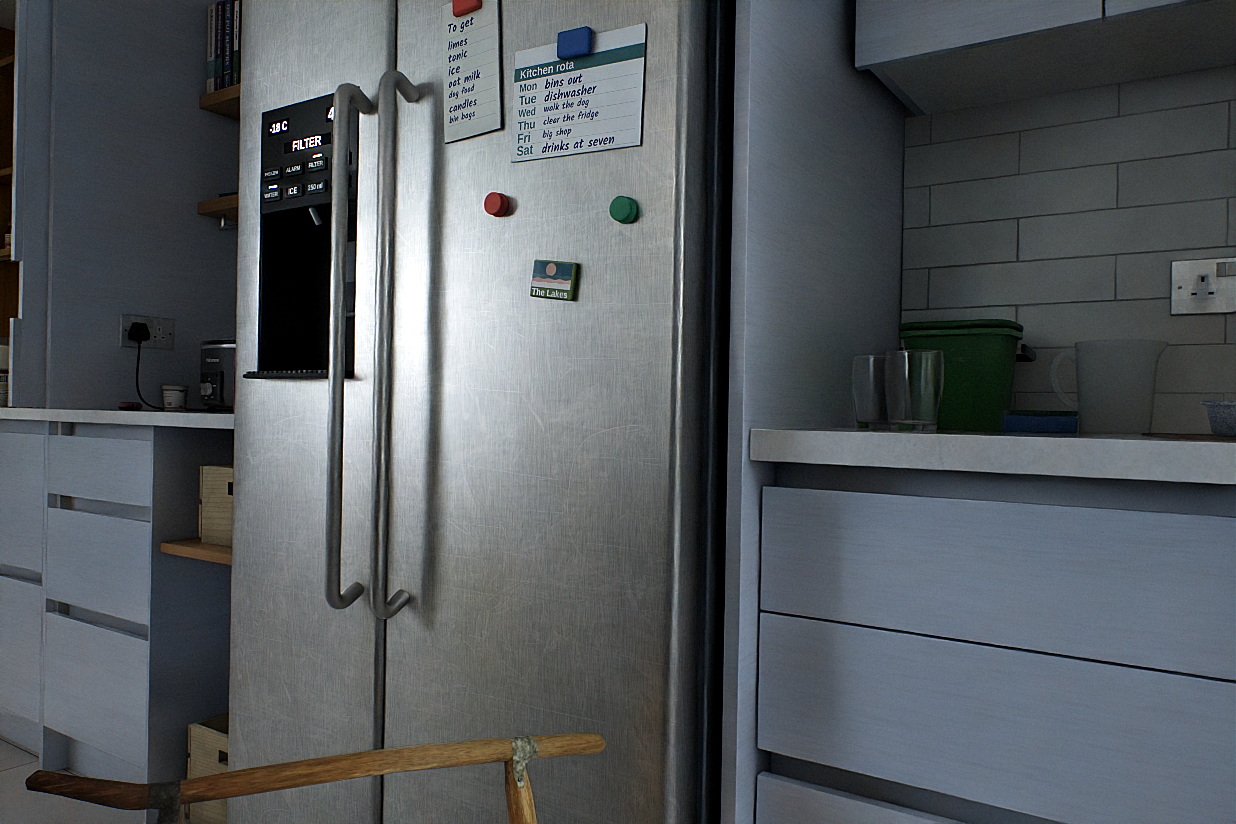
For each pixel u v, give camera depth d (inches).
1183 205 55.80
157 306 96.82
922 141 64.66
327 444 53.05
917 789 43.24
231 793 35.71
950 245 63.51
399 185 53.29
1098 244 58.37
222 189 102.86
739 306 44.51
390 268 50.92
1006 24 49.26
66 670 85.59
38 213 87.95
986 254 62.17
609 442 44.77
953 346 55.60
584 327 45.69
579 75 45.86
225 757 81.01
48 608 88.28
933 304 64.12
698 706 45.42
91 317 91.20
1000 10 49.44
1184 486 37.35
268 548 59.90
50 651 87.36
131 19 94.05
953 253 63.39
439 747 39.40
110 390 92.87
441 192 51.37
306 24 58.25
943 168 63.83
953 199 63.43
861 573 42.98
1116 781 36.98
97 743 82.27
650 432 43.45
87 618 87.16
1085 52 53.13
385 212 50.66
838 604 43.59
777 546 45.38
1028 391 60.60
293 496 58.50
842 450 42.13
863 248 58.58
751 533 45.29
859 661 42.99
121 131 93.38
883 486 44.30
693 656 44.22
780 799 45.15
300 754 57.84
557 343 46.64
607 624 44.72
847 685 43.30
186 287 99.48
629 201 43.55
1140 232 57.06
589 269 45.55
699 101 43.85
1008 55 53.78
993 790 39.61
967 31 50.40
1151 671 36.36
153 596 77.84
